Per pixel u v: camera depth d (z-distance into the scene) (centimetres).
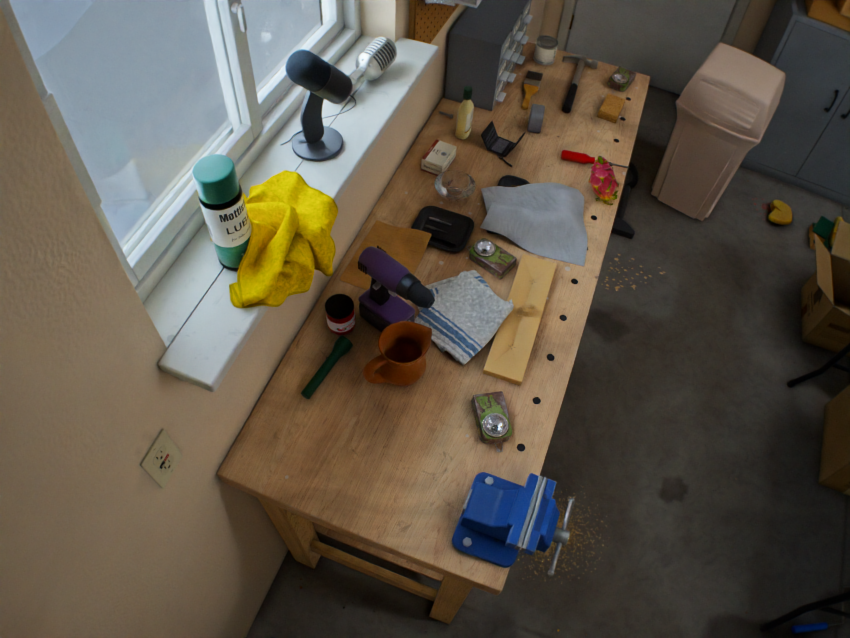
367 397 137.9
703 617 194.0
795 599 196.9
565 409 236.1
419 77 135.9
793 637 189.5
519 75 206.7
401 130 170.3
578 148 187.0
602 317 260.5
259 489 125.1
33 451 70.6
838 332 245.9
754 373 248.2
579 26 342.2
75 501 82.0
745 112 240.2
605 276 272.8
